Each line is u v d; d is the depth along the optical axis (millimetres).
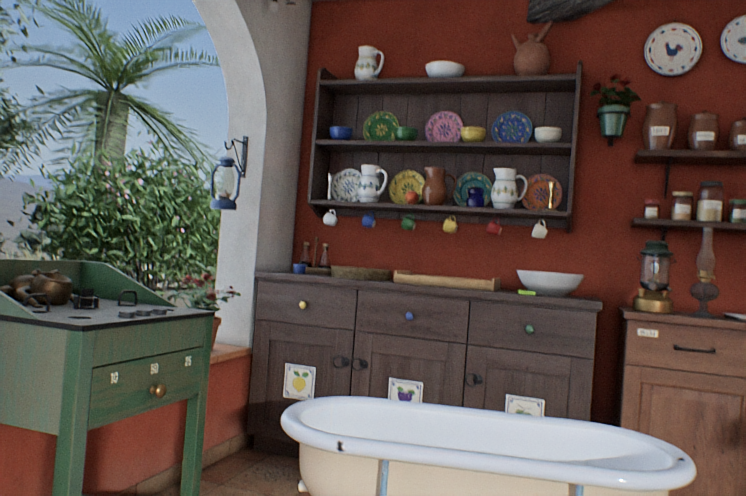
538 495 1280
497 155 3051
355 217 3291
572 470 1228
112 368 1382
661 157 2675
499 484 1292
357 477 1340
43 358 1321
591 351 2482
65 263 1842
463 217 3092
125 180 5746
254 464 2802
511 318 2588
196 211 6112
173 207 5932
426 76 3198
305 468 1417
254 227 3031
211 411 2736
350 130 3144
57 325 1307
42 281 1589
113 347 1383
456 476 1305
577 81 2745
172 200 5909
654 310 2453
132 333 1440
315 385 2866
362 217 3279
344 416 1654
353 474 1341
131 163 6359
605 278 2882
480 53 3113
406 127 3003
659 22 2853
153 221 5848
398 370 2743
